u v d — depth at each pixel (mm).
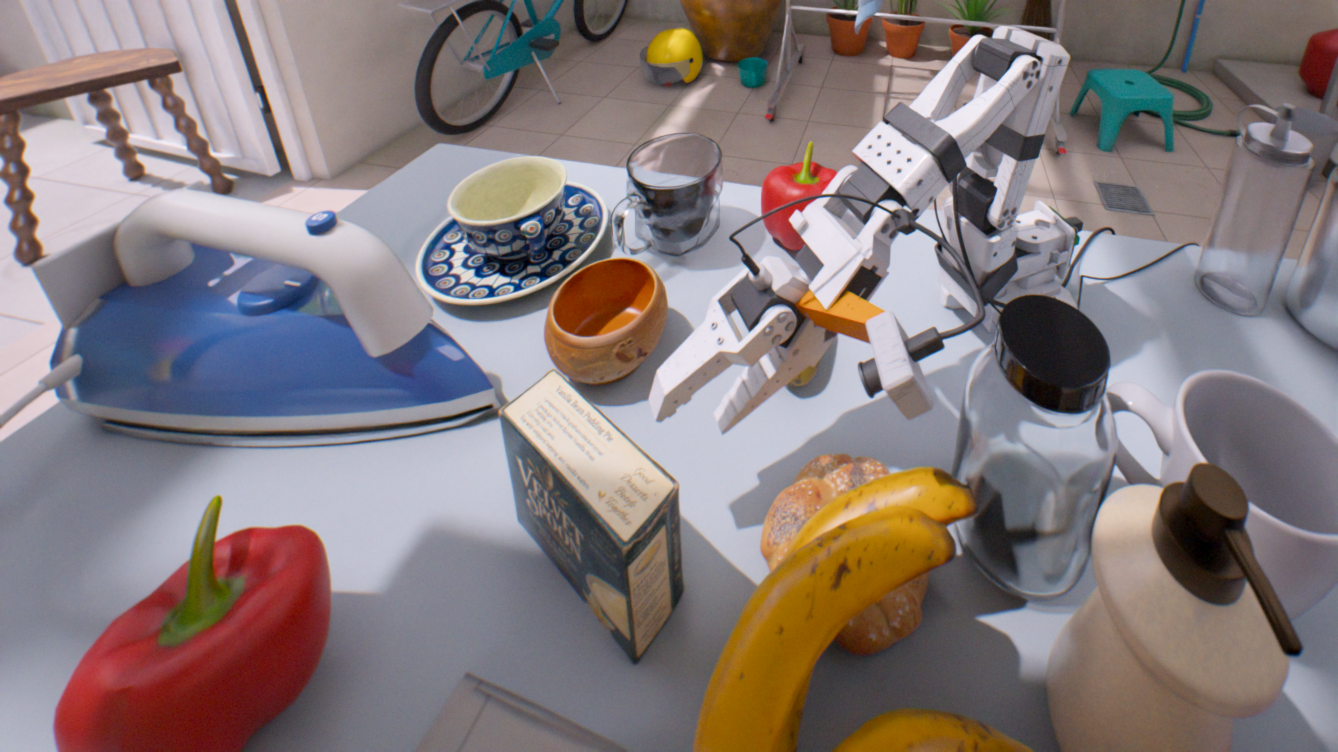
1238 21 2755
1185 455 297
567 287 443
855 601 247
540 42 2305
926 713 241
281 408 367
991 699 276
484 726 258
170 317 376
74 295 376
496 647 288
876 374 288
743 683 232
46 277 363
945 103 395
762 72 2540
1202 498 206
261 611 248
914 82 2648
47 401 1169
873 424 398
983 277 430
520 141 2100
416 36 2139
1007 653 291
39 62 2068
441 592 307
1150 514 235
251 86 1732
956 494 288
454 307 478
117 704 222
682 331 463
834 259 335
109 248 391
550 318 408
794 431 392
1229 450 343
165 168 1891
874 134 378
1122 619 215
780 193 531
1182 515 219
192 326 372
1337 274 452
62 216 1668
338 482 355
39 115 2164
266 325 373
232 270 411
